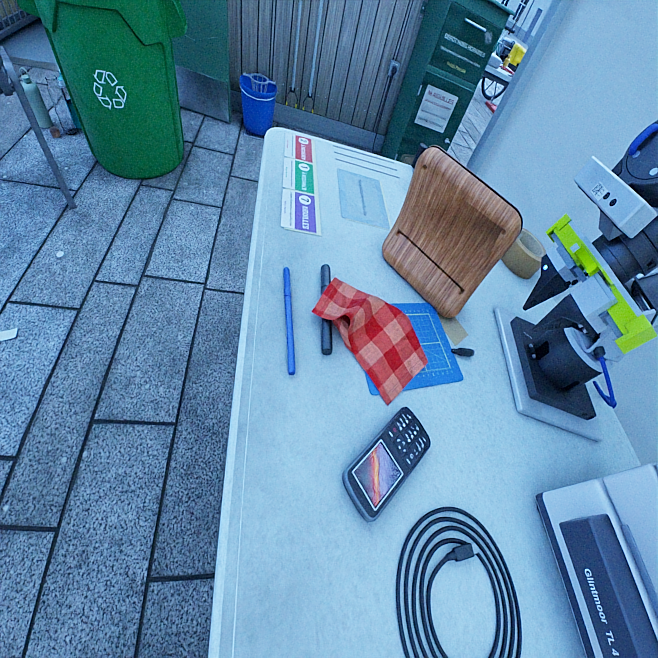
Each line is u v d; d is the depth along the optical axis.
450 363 0.423
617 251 0.276
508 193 0.890
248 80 1.962
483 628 0.260
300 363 0.354
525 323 0.492
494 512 0.325
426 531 0.294
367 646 0.231
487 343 0.474
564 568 0.298
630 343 0.257
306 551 0.256
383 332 0.400
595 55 0.628
